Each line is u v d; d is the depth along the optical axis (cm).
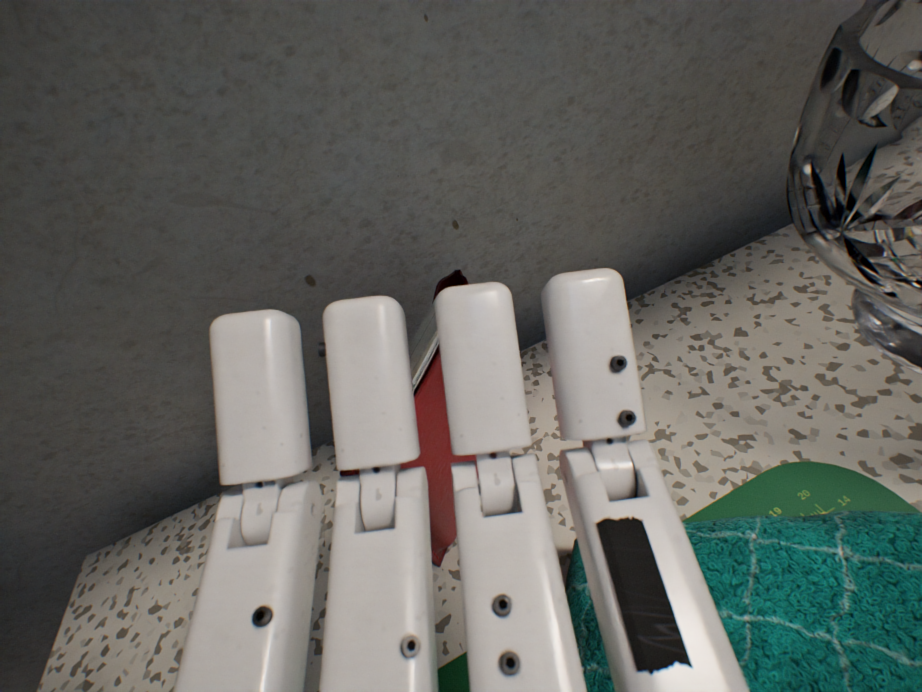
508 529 6.8
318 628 18.7
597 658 12.3
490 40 17.8
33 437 22.6
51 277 18.4
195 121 16.6
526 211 22.9
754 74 21.9
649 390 21.4
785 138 24.8
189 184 17.8
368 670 5.8
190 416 24.6
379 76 17.4
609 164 22.6
